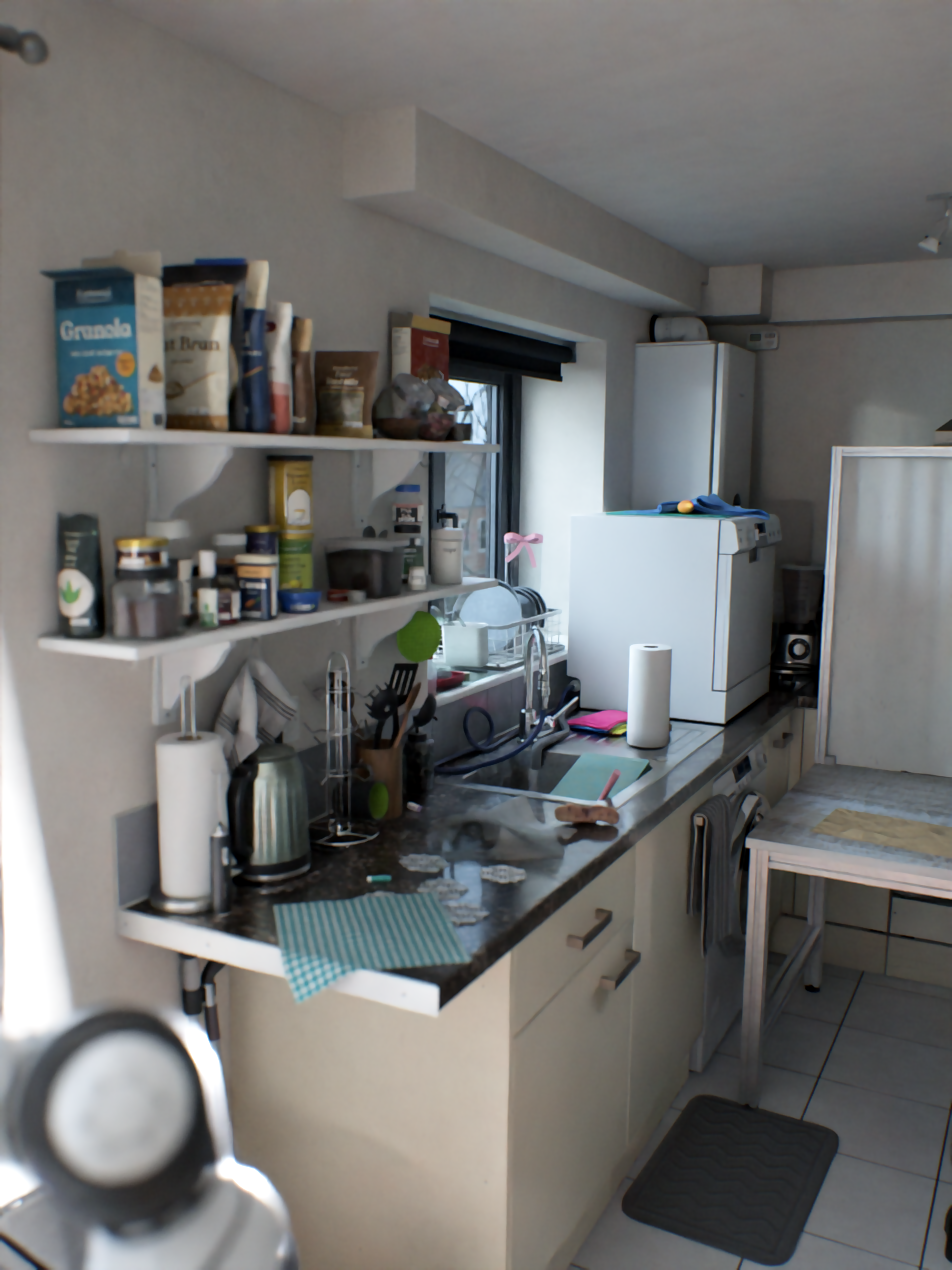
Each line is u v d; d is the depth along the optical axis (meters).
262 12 1.796
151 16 1.817
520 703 3.313
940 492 3.365
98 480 1.824
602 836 2.335
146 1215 0.601
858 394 4.174
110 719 1.887
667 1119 2.944
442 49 1.949
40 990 1.799
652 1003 2.669
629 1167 2.726
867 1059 3.253
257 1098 2.223
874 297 3.977
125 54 1.805
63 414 1.686
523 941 1.965
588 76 2.077
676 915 2.790
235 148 2.051
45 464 1.727
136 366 1.617
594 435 3.773
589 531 3.440
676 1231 2.501
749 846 2.869
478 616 3.445
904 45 1.909
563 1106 2.200
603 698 3.488
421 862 2.160
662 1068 2.785
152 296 1.628
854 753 3.571
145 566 1.694
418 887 2.044
